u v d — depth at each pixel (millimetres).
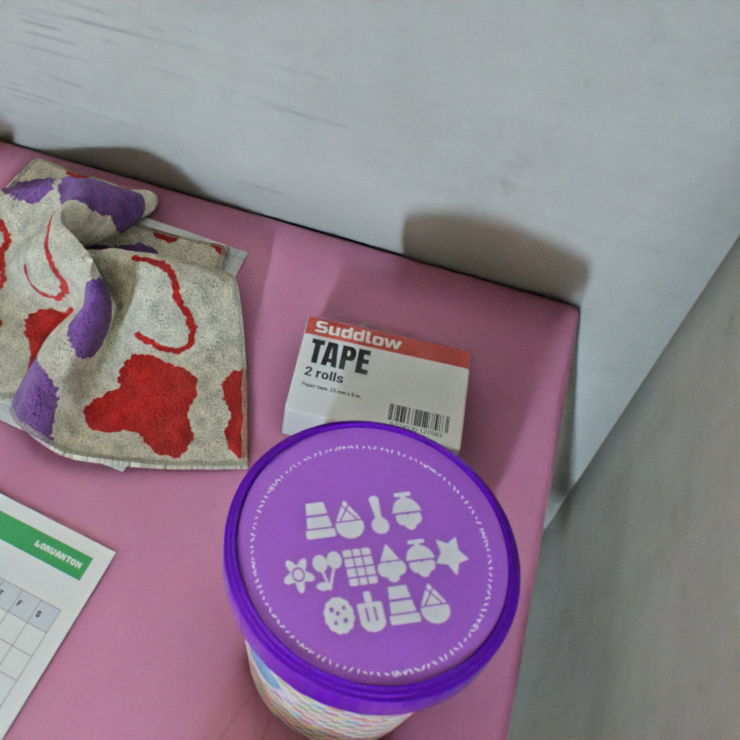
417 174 589
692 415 519
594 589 611
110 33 596
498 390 572
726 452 451
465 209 595
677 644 438
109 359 575
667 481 528
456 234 614
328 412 526
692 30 459
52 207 623
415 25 512
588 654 579
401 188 602
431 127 558
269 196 652
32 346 578
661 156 516
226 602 484
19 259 594
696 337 557
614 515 618
